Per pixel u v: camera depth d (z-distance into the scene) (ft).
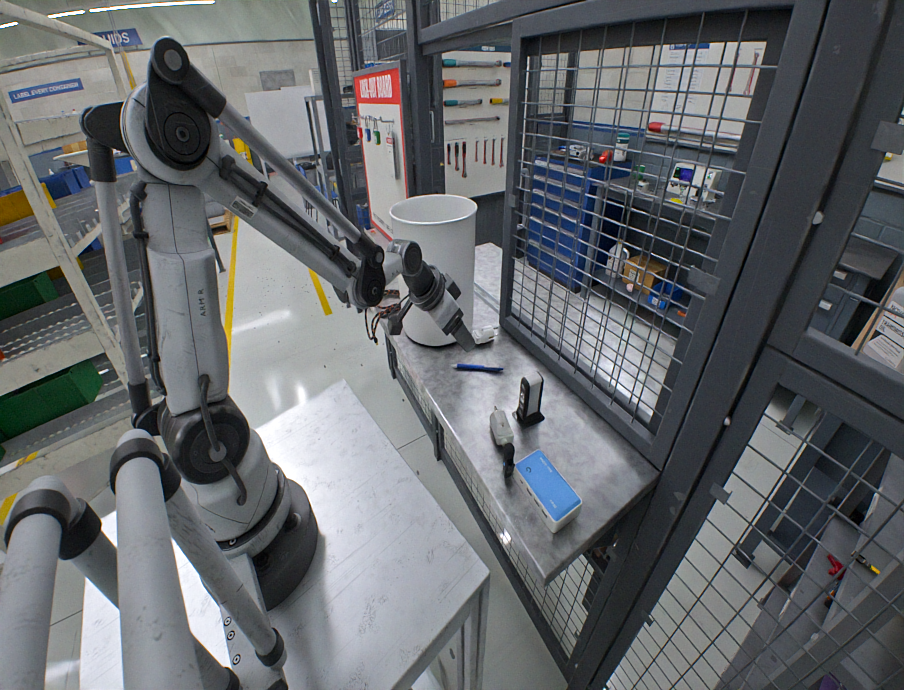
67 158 7.142
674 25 1.428
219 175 0.964
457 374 2.698
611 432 2.208
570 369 2.528
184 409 1.066
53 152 22.274
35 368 3.816
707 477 1.733
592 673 3.144
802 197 1.111
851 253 5.415
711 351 1.582
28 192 3.140
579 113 11.276
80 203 5.072
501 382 2.611
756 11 1.162
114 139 0.885
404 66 3.590
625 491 1.885
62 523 0.458
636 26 1.575
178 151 0.826
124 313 1.035
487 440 2.194
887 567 1.340
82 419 4.950
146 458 0.515
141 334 6.732
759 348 1.380
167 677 0.262
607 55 9.856
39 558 0.382
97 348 4.119
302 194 1.096
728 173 7.883
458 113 9.502
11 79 19.493
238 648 1.046
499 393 2.520
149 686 0.254
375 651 1.289
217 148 0.932
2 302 4.602
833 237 1.085
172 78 0.747
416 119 3.709
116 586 0.599
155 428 1.176
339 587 1.466
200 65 25.048
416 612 1.389
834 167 1.023
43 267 3.524
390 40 8.372
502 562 4.757
